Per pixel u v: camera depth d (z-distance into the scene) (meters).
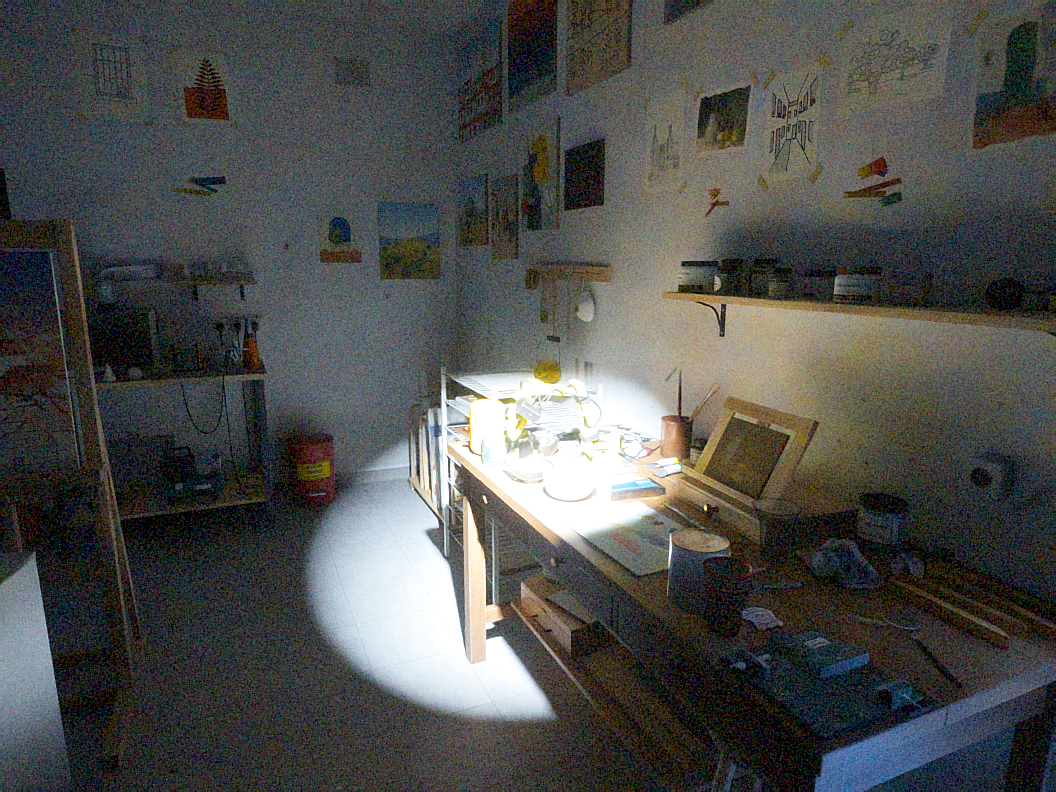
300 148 3.763
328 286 3.965
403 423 4.313
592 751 1.937
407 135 3.985
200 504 3.406
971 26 1.257
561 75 2.757
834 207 1.574
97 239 3.457
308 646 2.463
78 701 2.074
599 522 1.554
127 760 1.899
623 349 2.486
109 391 3.609
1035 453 1.216
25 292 1.779
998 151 1.233
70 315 1.871
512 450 2.000
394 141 3.961
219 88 3.549
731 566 1.119
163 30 3.403
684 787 1.538
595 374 2.697
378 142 3.926
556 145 2.809
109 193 3.441
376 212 3.996
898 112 1.407
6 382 1.793
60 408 1.852
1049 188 1.162
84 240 3.435
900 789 1.537
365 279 4.044
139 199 3.498
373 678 2.275
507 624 2.615
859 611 1.171
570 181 2.721
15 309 1.776
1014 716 1.119
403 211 4.039
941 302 1.355
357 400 4.164
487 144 3.581
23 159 3.272
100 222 3.448
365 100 3.854
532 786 1.808
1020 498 1.246
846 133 1.528
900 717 0.898
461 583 2.948
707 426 2.071
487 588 2.904
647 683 1.900
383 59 3.851
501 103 3.349
